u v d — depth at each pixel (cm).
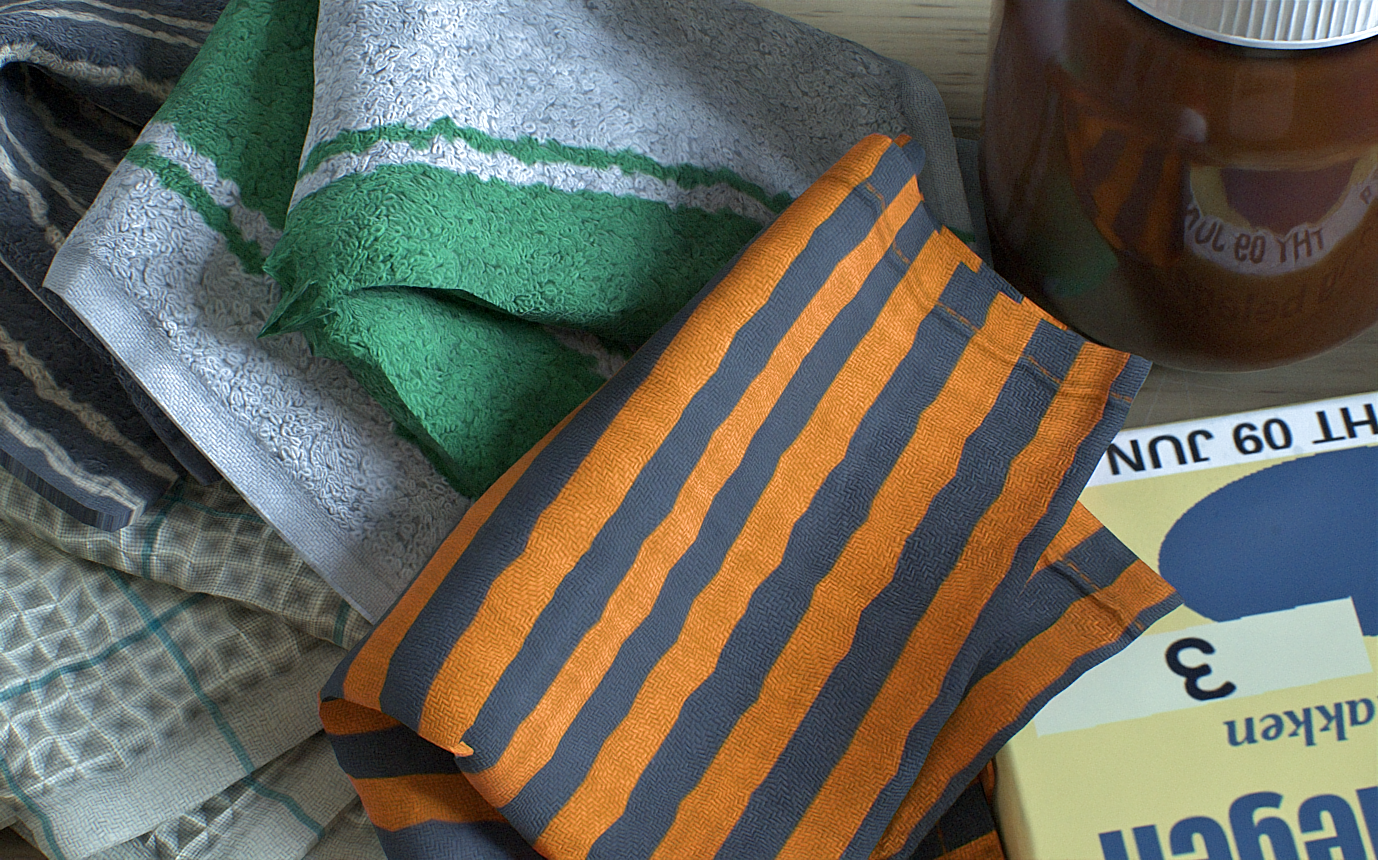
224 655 60.4
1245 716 58.9
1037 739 58.7
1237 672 59.4
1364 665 59.4
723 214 62.1
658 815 59.0
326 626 60.0
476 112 59.9
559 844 58.4
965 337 62.0
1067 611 59.5
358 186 58.4
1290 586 60.2
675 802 59.2
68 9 62.9
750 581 60.0
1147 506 61.1
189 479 61.6
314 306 57.9
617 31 63.0
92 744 59.6
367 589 59.6
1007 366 61.9
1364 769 58.4
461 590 57.2
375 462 59.9
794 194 63.7
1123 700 59.1
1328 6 56.5
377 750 58.9
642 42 63.3
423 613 57.3
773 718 59.7
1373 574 60.3
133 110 62.8
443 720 56.8
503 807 58.1
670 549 58.7
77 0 63.5
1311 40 57.1
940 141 66.0
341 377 59.9
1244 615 59.9
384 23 59.9
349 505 59.7
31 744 59.3
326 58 59.9
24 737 59.3
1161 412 64.7
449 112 59.5
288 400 59.6
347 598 59.7
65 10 62.8
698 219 61.7
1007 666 59.1
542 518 57.4
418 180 58.7
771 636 60.0
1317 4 56.4
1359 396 62.3
